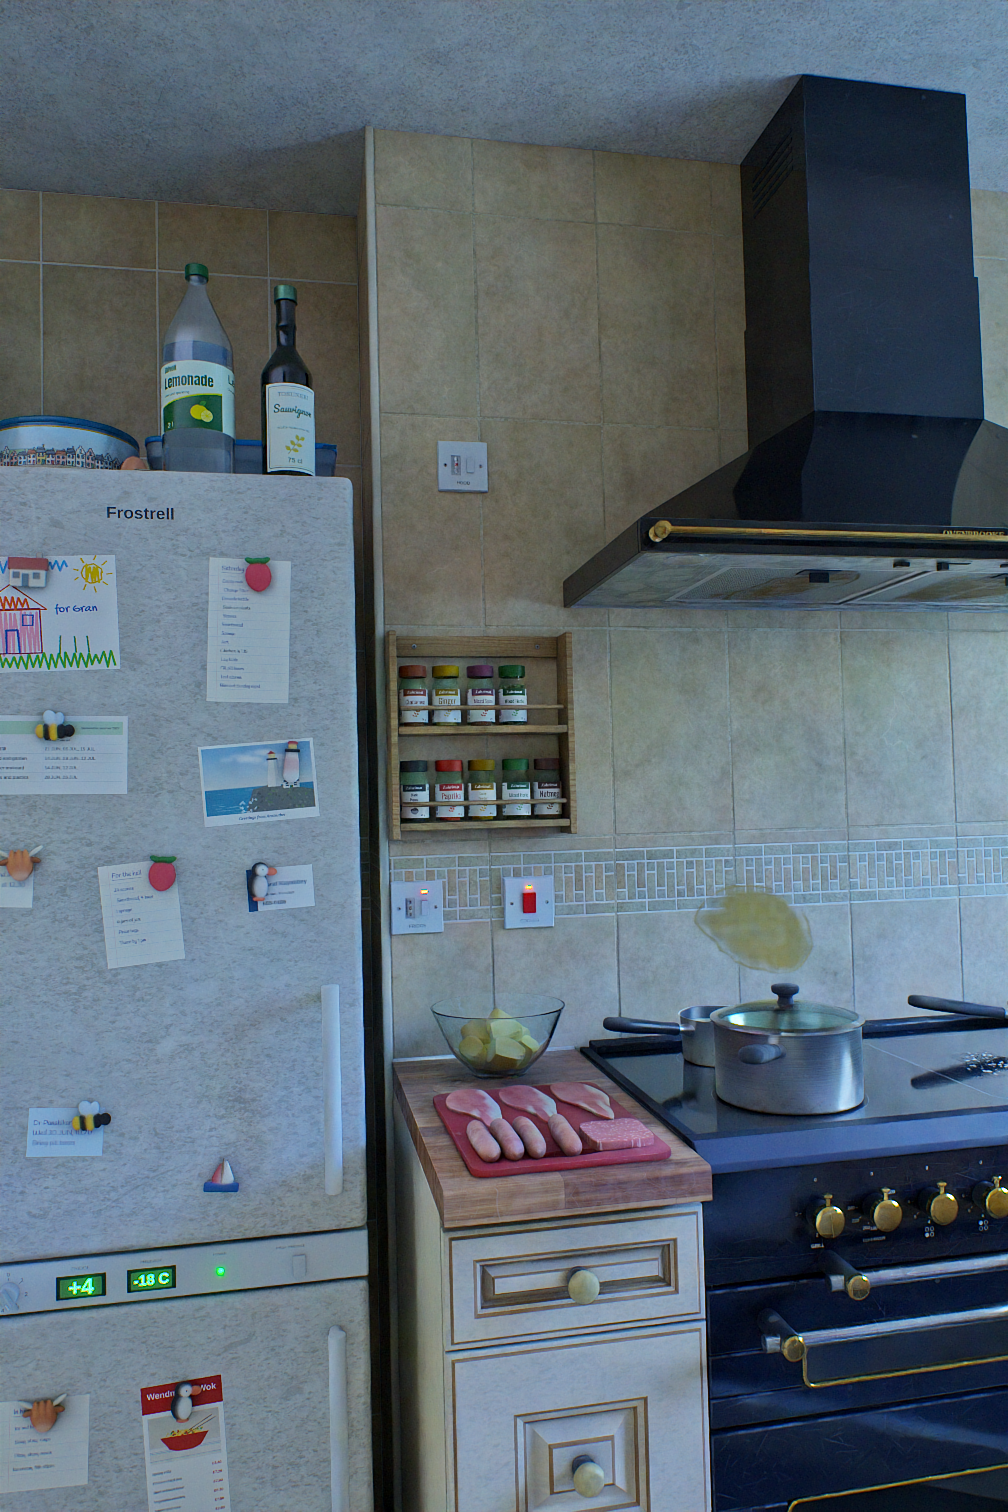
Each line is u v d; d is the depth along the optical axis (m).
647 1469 1.214
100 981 1.356
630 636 1.862
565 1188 1.183
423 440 1.804
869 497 1.539
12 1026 1.333
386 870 1.758
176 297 2.008
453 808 1.734
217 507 1.409
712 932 1.867
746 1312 1.262
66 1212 1.336
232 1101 1.381
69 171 1.910
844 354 1.686
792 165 1.737
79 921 1.354
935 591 1.813
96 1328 1.337
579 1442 1.201
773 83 1.722
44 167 1.896
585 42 1.618
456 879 1.784
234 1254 1.379
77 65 1.638
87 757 1.364
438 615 1.796
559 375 1.856
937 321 1.721
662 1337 1.223
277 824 1.407
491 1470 1.179
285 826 1.409
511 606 1.821
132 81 1.678
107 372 1.977
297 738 1.417
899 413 1.701
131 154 1.866
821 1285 1.282
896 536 1.470
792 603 1.886
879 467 1.593
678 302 1.906
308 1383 1.384
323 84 1.698
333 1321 1.394
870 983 1.922
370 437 1.840
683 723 1.874
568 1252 1.208
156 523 1.393
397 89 1.714
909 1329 1.236
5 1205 1.323
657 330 1.895
